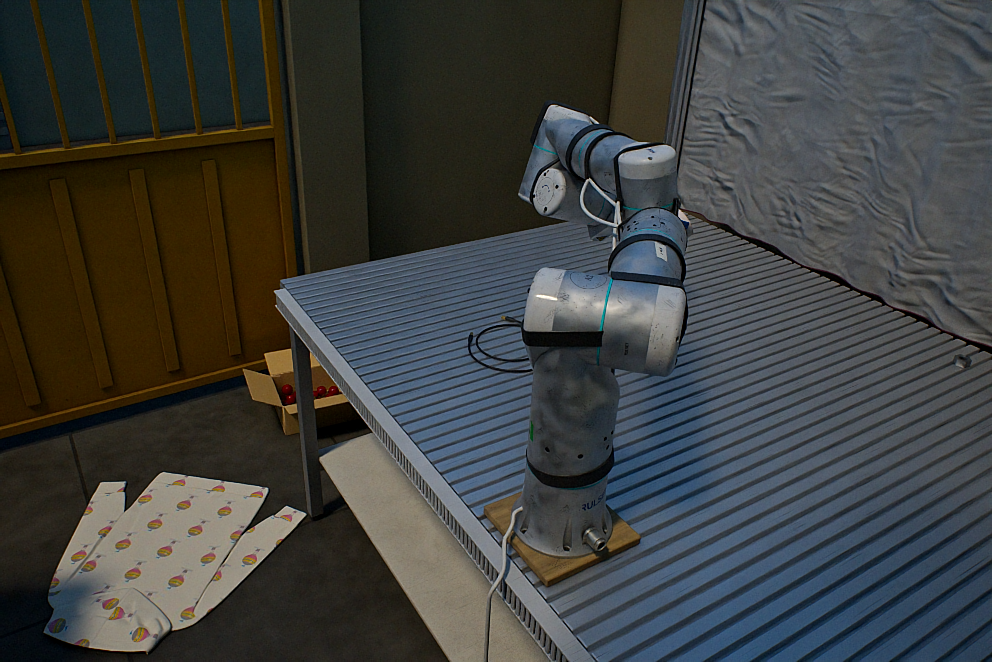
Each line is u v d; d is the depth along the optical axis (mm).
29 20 5025
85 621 1945
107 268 2475
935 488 1354
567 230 2327
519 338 1748
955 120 1737
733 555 1194
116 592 2027
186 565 2136
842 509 1296
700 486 1332
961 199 1779
